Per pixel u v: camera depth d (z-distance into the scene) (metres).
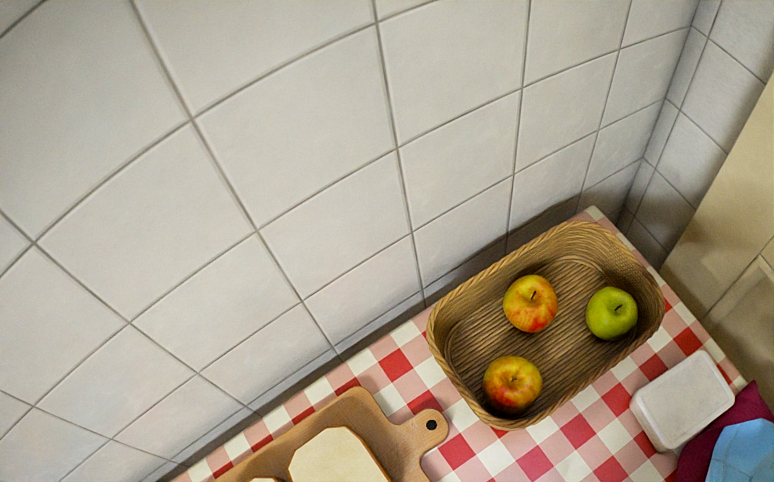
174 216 0.360
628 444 0.658
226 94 0.304
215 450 0.662
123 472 0.598
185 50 0.253
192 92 0.283
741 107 0.583
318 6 0.289
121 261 0.353
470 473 0.648
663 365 0.695
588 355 0.693
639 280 0.676
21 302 0.296
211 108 0.305
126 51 0.222
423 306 0.800
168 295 0.424
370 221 0.542
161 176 0.321
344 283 0.609
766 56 0.490
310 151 0.405
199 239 0.400
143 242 0.356
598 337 0.689
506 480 0.644
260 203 0.417
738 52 0.524
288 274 0.525
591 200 0.861
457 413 0.676
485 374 0.641
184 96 0.281
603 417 0.671
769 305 0.690
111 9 0.191
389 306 0.730
